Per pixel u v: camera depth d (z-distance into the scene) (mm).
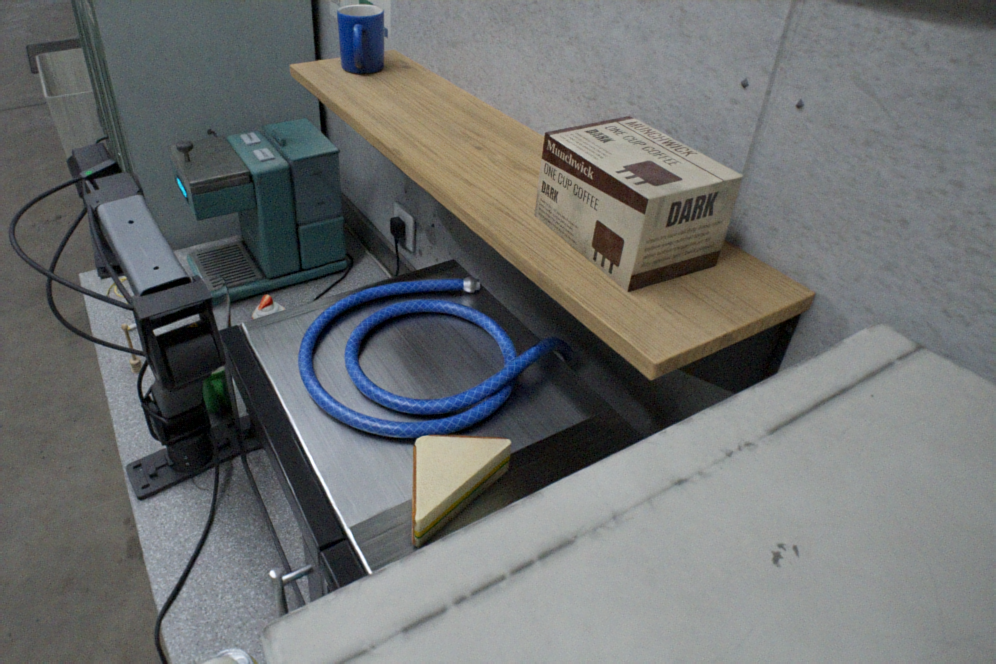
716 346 593
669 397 858
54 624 1790
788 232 650
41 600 1845
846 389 490
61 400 2476
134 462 1095
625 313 611
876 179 562
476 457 695
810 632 343
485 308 976
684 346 574
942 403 478
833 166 593
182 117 1522
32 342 2742
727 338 595
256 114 1599
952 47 492
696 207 615
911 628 347
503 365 876
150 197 1577
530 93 950
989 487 420
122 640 1758
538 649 337
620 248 632
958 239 519
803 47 589
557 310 1026
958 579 370
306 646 338
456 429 772
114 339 1362
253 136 1449
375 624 348
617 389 948
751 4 623
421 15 1163
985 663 339
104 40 1371
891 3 518
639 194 592
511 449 761
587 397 829
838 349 526
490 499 707
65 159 4160
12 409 2436
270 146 1420
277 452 759
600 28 801
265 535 998
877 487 417
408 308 953
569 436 778
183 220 1644
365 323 917
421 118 999
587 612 353
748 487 418
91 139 2714
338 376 857
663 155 655
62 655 1724
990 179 492
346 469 737
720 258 687
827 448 444
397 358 885
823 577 368
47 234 3433
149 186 1564
